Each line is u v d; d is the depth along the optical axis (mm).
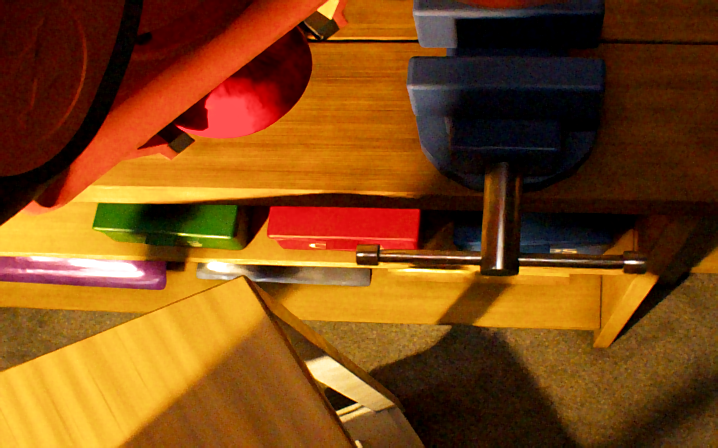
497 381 1489
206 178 677
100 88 195
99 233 1087
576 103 551
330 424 585
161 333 617
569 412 1459
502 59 543
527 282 1350
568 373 1480
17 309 1625
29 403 611
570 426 1452
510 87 538
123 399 605
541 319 1374
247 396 597
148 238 1018
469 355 1508
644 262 560
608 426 1445
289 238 998
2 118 170
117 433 598
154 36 322
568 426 1452
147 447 593
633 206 651
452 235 1037
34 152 182
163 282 1420
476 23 568
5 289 1489
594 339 1454
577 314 1370
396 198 666
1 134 171
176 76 356
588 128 635
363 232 987
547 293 1385
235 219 1009
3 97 168
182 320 618
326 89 690
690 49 667
